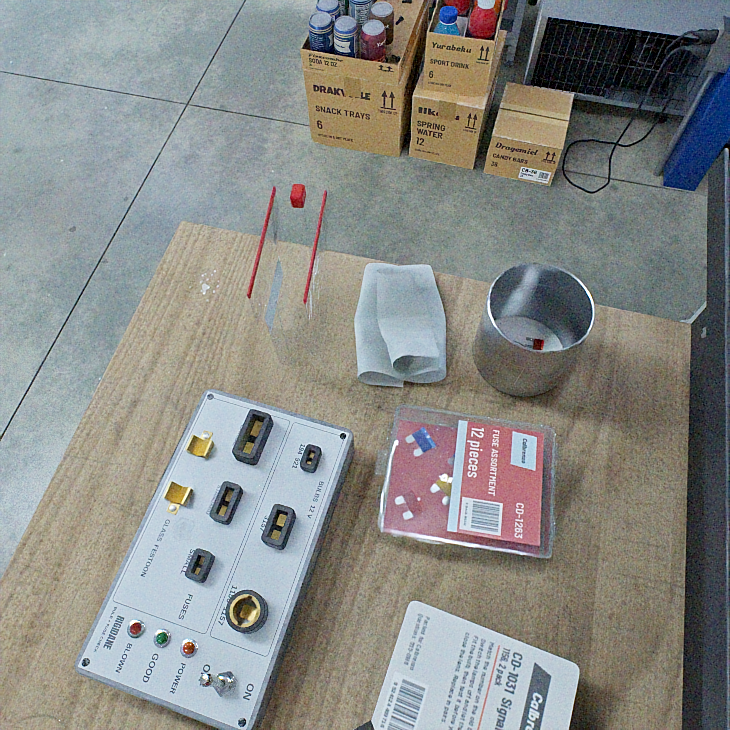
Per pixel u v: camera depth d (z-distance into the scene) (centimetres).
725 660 24.8
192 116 199.3
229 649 41.9
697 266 169.0
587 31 171.7
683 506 49.6
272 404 54.3
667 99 186.7
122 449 52.6
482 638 42.3
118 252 174.6
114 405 54.5
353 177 186.0
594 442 52.2
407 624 42.8
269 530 44.2
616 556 47.9
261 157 190.5
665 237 173.7
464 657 41.8
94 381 156.1
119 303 166.7
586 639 45.3
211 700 40.5
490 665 41.6
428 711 40.4
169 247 62.5
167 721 43.3
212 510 45.2
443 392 54.5
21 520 140.2
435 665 41.6
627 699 43.4
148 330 58.0
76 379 156.4
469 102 167.8
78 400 153.7
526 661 41.7
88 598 47.2
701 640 42.4
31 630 46.2
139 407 54.4
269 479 47.3
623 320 57.6
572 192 181.8
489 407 53.8
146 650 42.0
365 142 187.2
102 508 50.3
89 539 49.2
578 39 173.7
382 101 172.5
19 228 179.2
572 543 48.4
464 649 42.1
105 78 208.4
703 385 51.3
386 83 166.6
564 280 50.8
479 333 52.2
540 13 172.2
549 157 174.1
